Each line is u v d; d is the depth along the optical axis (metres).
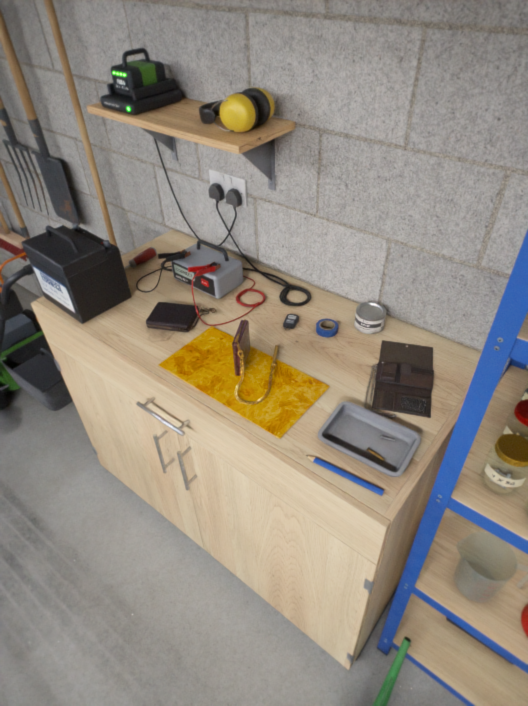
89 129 1.775
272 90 1.213
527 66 0.868
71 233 1.369
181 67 1.354
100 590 1.698
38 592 1.700
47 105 1.860
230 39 1.210
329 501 0.966
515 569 1.224
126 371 1.270
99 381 1.446
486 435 1.039
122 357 1.257
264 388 1.154
